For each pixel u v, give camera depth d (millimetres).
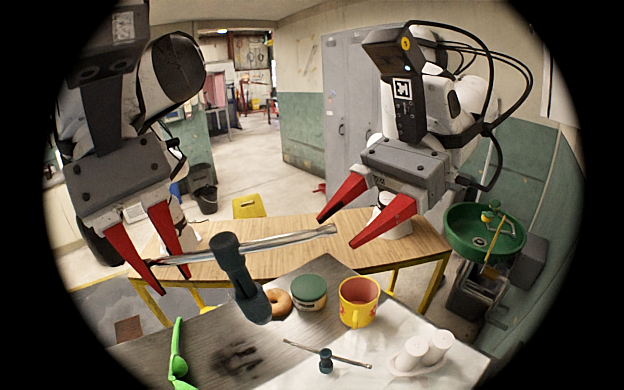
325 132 2333
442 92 196
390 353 403
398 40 156
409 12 1624
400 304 526
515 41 1075
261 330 477
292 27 2844
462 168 1790
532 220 1358
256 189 3172
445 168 211
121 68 85
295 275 647
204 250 165
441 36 1517
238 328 479
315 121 3131
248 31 10150
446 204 1594
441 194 225
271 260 804
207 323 484
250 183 3360
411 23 188
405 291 1525
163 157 172
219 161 4354
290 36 2941
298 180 3384
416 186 213
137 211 2415
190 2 1711
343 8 2122
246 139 5823
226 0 1892
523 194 1396
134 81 134
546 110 309
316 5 2379
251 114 10160
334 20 2281
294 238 169
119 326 1132
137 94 195
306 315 519
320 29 2488
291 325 492
